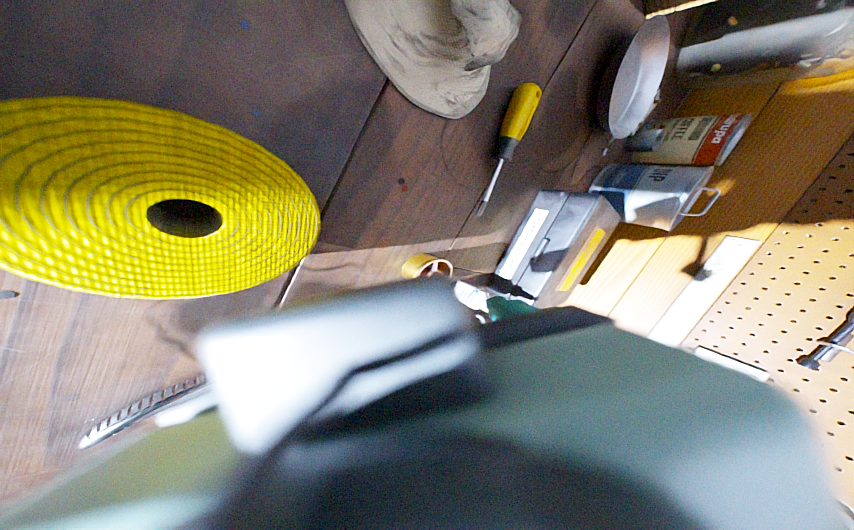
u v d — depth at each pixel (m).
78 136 0.076
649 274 0.516
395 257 0.245
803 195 0.417
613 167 0.450
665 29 0.293
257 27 0.119
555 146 0.325
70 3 0.089
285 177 0.115
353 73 0.151
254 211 0.114
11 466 0.141
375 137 0.177
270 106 0.135
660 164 0.548
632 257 0.541
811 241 0.399
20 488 0.148
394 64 0.161
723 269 0.432
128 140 0.083
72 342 0.132
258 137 0.138
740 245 0.426
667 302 0.489
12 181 0.073
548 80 0.258
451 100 0.198
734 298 0.436
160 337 0.154
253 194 0.111
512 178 0.301
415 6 0.149
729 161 0.480
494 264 0.377
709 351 0.440
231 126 0.129
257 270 0.127
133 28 0.099
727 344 0.429
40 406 0.136
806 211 0.411
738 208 0.458
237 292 0.169
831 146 0.409
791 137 0.438
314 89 0.143
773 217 0.430
